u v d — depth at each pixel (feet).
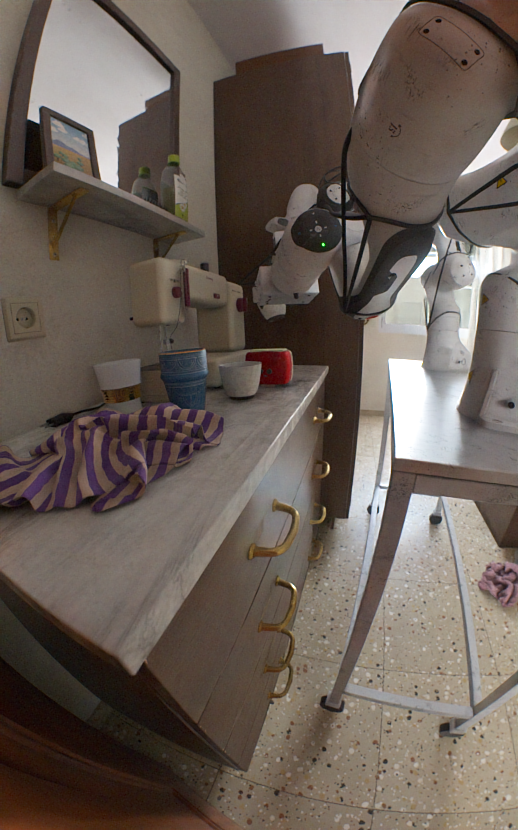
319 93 2.135
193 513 0.655
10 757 0.260
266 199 2.900
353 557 3.775
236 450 1.002
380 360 9.214
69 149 1.029
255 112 2.428
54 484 0.688
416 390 1.827
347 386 3.511
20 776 0.221
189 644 0.573
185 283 1.627
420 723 1.607
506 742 1.195
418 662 2.183
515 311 0.951
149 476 0.815
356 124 0.473
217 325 2.370
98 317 1.795
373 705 1.858
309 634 2.684
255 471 0.874
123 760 0.782
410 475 0.881
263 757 1.503
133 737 1.565
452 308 2.480
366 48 2.080
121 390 1.447
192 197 2.604
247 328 3.627
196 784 1.262
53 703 0.695
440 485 0.850
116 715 1.728
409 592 3.063
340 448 3.852
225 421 1.320
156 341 2.485
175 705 0.531
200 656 0.626
